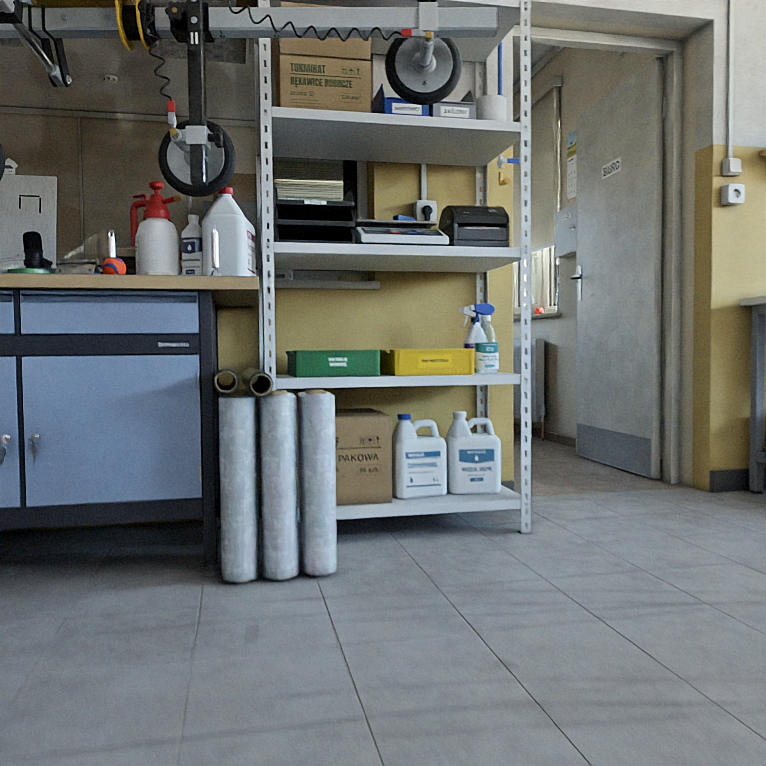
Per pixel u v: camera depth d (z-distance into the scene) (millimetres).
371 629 1590
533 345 4973
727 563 2058
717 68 3023
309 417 1937
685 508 2781
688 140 3193
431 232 2388
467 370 2384
